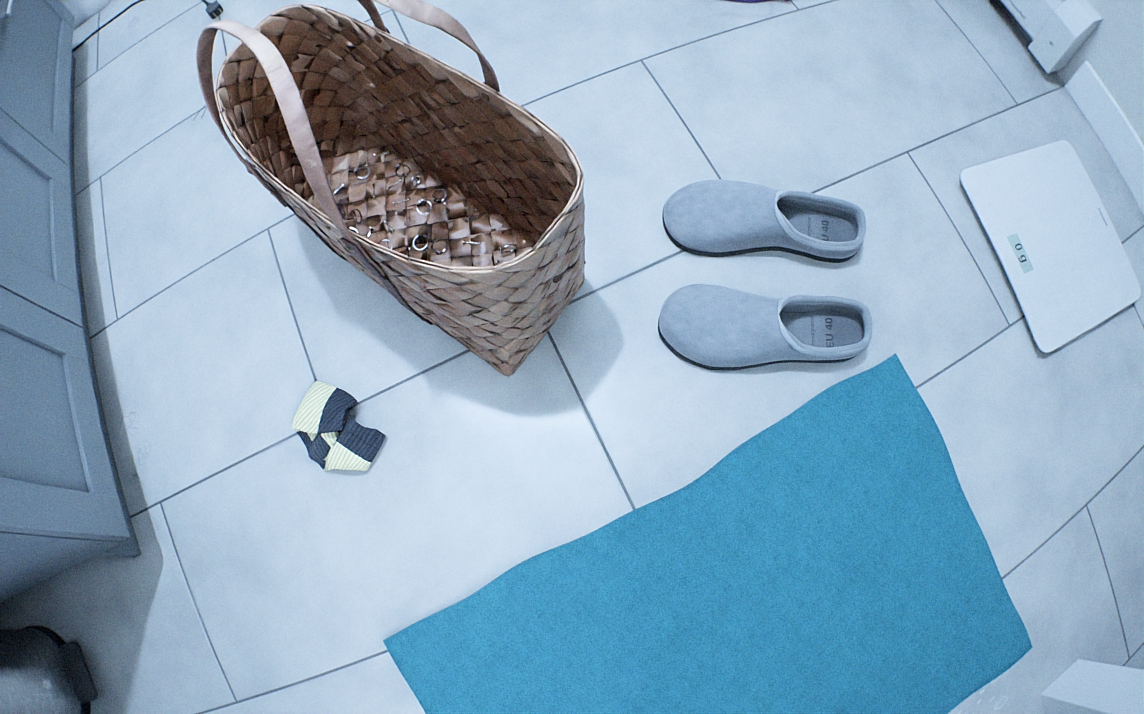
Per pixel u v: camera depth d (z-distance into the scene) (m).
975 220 0.878
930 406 0.817
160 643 0.780
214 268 0.914
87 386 0.757
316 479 0.832
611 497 0.812
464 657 0.763
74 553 0.666
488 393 0.850
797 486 0.797
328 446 0.824
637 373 0.847
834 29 0.970
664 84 0.950
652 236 0.890
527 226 0.860
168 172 0.964
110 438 0.858
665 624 0.765
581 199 0.599
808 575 0.768
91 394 0.760
